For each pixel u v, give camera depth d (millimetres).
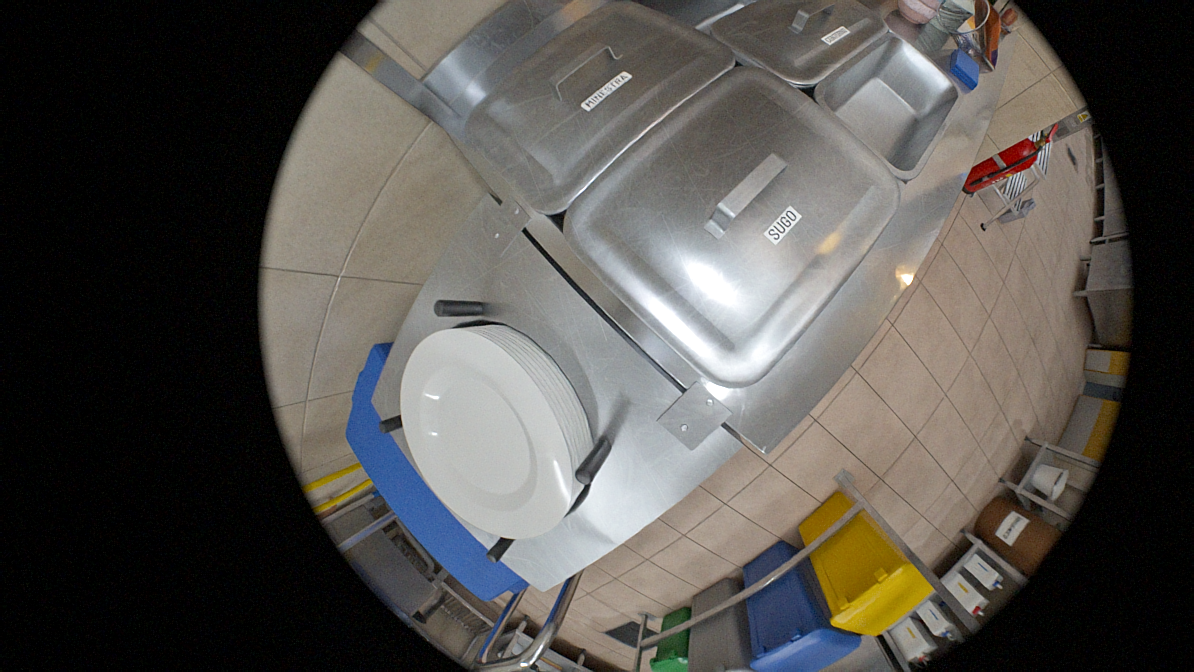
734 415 246
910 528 1073
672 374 247
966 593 689
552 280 251
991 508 1011
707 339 243
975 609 564
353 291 299
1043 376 1103
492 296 250
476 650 734
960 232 1143
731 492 1095
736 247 244
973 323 1122
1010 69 397
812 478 1096
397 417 210
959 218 1146
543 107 251
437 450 215
